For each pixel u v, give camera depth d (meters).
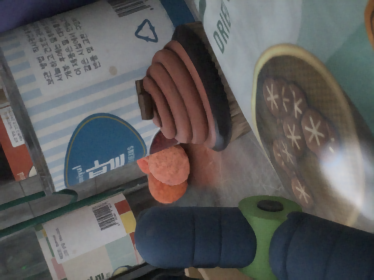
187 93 0.325
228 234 0.158
